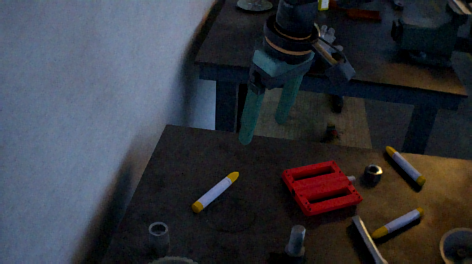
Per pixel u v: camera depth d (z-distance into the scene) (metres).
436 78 1.198
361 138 2.192
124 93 0.848
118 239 0.685
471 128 2.653
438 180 0.834
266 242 0.698
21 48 0.475
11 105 0.470
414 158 0.890
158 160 0.853
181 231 0.709
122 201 0.904
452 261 0.647
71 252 0.669
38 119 0.537
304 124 2.271
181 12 1.204
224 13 1.506
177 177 0.816
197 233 0.707
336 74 0.531
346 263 0.665
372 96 1.194
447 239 0.661
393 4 1.721
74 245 0.680
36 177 0.545
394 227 0.711
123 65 0.822
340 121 2.309
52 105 0.570
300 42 0.535
